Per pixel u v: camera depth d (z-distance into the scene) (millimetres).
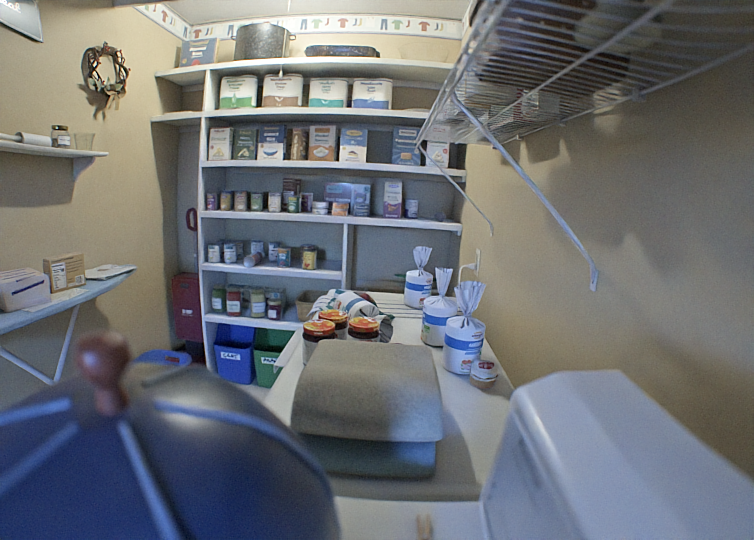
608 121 565
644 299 466
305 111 1864
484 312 1416
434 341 1003
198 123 2167
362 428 484
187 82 2091
